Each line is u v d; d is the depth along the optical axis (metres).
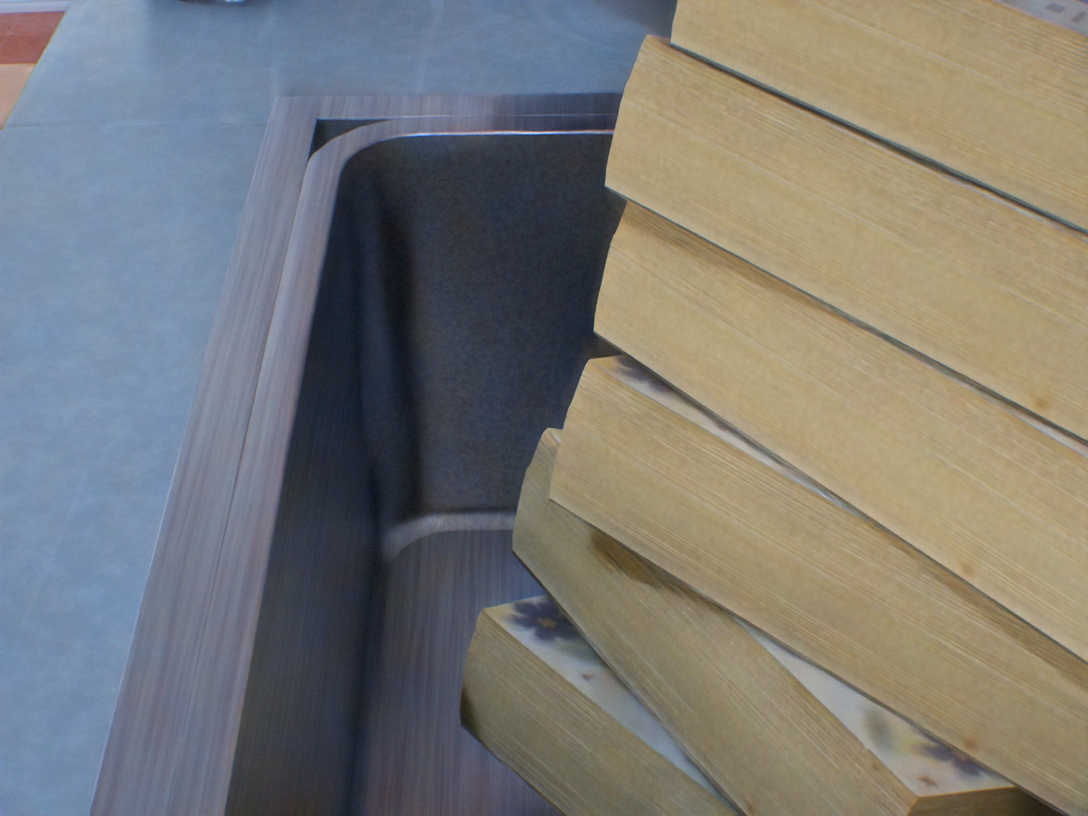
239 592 0.404
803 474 0.437
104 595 0.405
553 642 0.521
